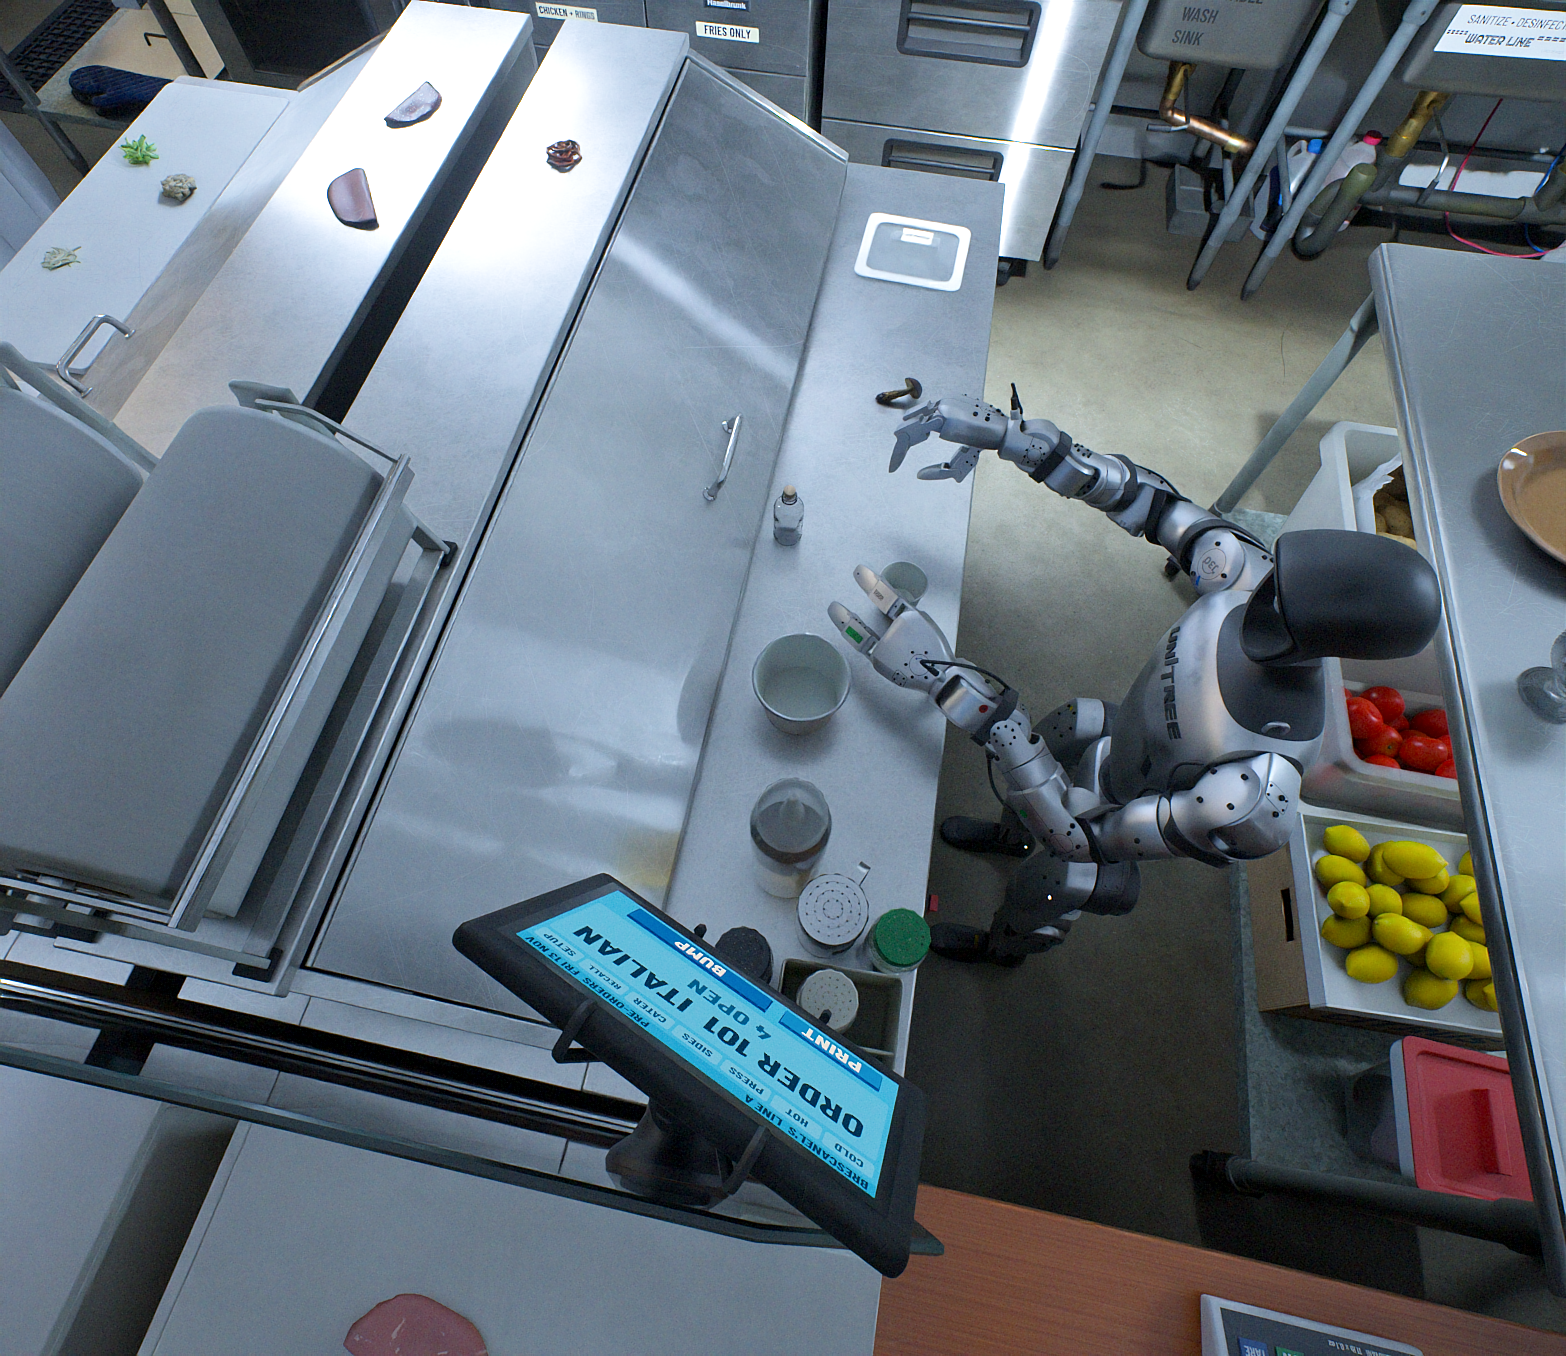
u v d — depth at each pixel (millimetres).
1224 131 2511
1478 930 1384
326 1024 907
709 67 1420
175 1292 681
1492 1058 1305
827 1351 663
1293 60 2693
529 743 927
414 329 1093
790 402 1286
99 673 612
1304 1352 776
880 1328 809
